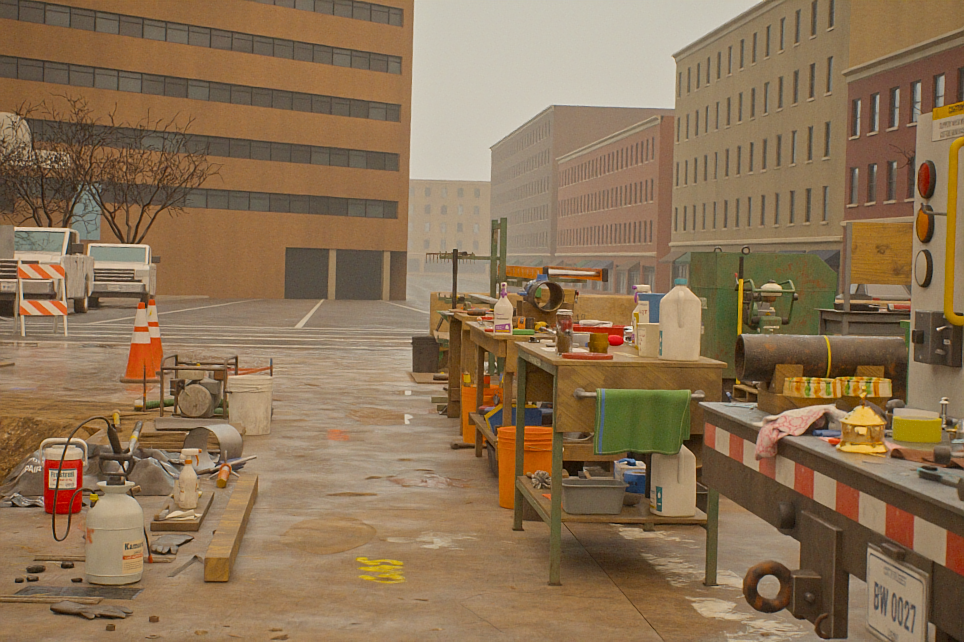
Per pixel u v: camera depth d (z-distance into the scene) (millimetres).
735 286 15497
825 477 3405
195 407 11155
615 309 18043
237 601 5629
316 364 17874
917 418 3713
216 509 7631
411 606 5608
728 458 4241
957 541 2688
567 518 6061
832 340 4245
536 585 6018
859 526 3187
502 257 12754
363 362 18387
